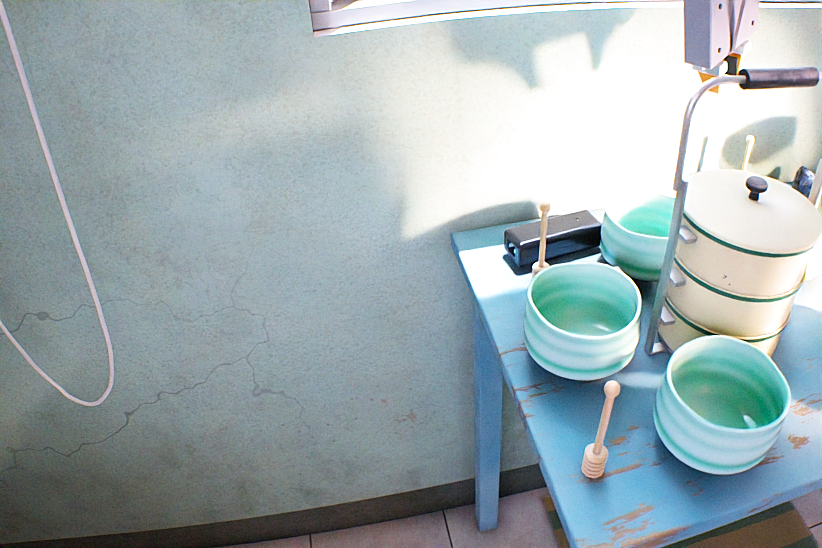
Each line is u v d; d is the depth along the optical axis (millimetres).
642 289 681
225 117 674
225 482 1086
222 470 1063
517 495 1277
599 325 621
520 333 642
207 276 803
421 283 877
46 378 804
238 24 610
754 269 471
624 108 756
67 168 667
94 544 1162
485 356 886
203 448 1017
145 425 959
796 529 1097
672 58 720
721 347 508
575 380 582
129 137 662
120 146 667
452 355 979
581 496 479
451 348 969
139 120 653
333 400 995
